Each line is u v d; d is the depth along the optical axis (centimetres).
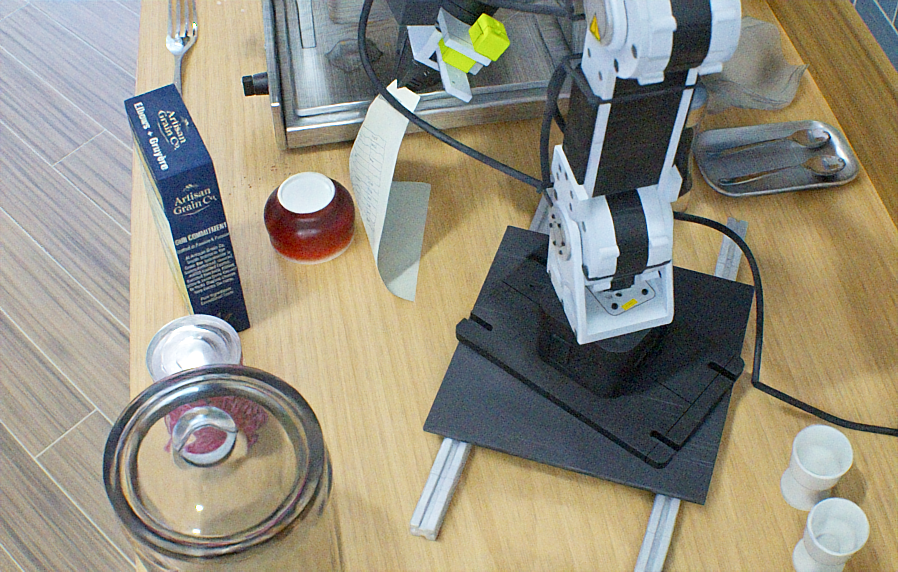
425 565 86.4
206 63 124.0
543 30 120.4
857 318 100.8
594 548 87.1
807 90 120.6
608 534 87.8
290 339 100.1
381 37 119.3
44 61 265.9
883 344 98.8
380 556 86.9
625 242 81.2
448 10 89.6
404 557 86.8
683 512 88.9
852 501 88.9
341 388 96.8
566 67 72.1
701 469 88.3
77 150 245.3
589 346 87.7
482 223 108.3
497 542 87.6
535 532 88.1
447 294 103.0
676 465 88.6
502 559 86.6
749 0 130.9
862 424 92.7
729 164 112.7
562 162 80.1
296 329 100.7
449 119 113.7
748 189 110.5
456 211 109.3
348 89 114.0
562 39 119.4
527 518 88.8
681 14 61.8
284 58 118.0
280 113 109.3
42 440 197.9
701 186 111.3
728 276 101.4
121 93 257.0
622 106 72.0
